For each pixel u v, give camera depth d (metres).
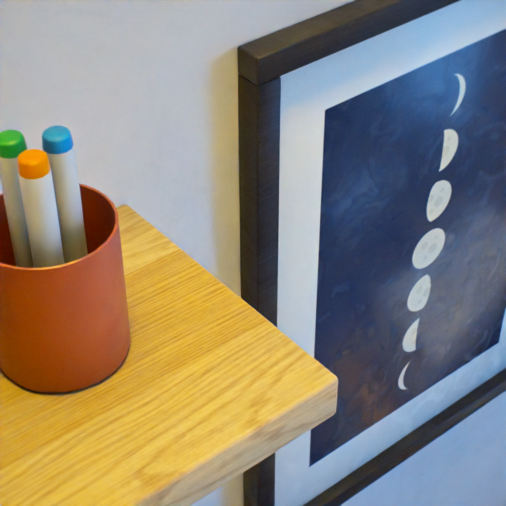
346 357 0.942
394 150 0.836
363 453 1.051
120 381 0.570
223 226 0.767
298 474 0.990
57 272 0.511
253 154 0.722
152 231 0.669
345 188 0.820
